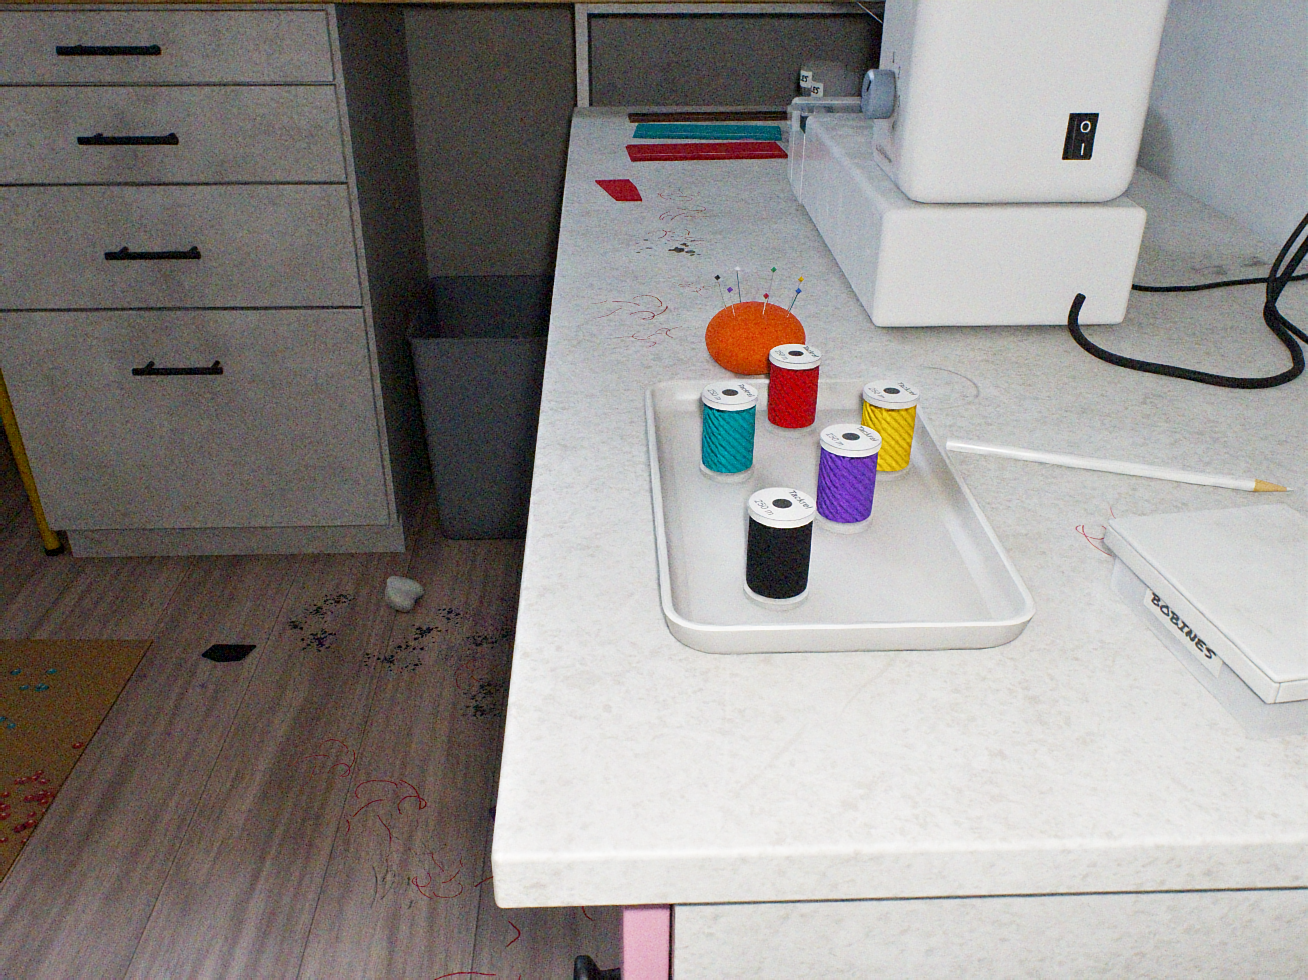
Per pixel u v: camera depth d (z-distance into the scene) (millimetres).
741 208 1029
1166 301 813
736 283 845
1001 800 380
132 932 1235
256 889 1288
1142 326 769
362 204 1608
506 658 1662
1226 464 592
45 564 1881
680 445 601
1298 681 388
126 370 1673
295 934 1234
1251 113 1001
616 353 724
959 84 671
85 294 1615
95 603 1783
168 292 1618
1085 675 438
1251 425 634
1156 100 1173
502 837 365
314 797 1414
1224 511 484
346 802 1407
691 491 557
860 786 385
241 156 1529
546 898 367
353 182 1569
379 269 1721
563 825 369
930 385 681
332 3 1458
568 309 795
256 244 1589
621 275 861
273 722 1537
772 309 680
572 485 571
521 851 360
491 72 2038
